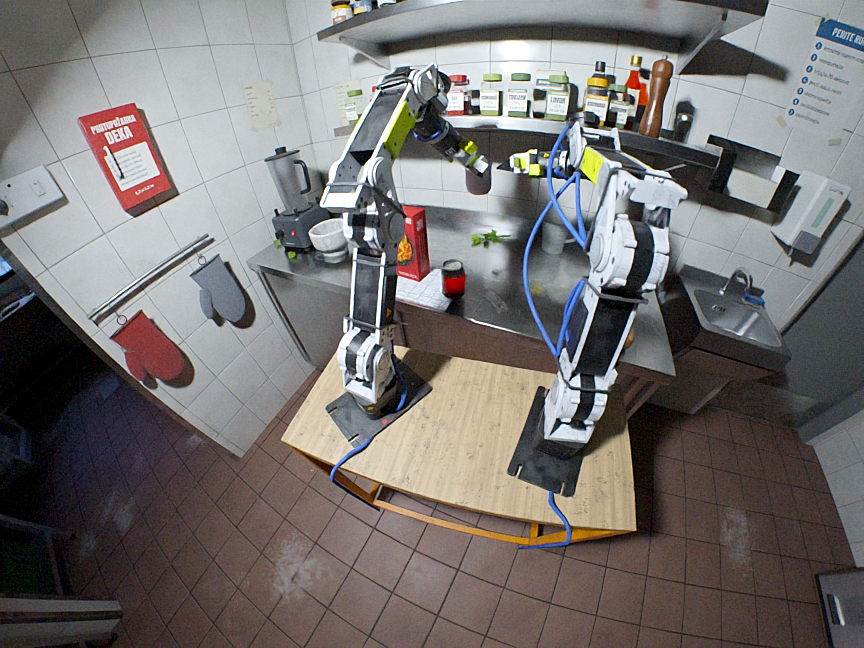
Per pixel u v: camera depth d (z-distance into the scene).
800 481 0.741
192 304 0.868
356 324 0.458
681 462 1.033
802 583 0.439
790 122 0.361
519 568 0.836
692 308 0.704
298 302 1.095
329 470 0.647
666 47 0.436
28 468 0.879
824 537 0.513
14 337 1.120
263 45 0.728
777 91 0.341
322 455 0.475
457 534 0.968
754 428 1.043
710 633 0.466
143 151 0.512
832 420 0.720
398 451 0.481
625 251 0.236
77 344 1.714
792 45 0.255
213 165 0.784
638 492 0.981
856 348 0.557
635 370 0.544
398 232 0.399
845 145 0.293
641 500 0.950
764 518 0.698
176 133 0.614
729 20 0.238
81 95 0.325
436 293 0.764
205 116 0.678
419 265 0.775
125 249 0.586
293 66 0.891
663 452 1.095
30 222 0.318
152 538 0.813
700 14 0.260
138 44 0.384
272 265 0.983
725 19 0.232
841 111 0.260
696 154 0.415
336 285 0.840
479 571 0.846
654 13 0.318
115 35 0.323
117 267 0.574
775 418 0.998
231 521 0.961
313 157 1.216
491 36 0.622
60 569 0.546
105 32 0.299
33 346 1.489
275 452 1.259
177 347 0.836
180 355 0.798
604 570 0.768
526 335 0.633
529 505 0.389
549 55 0.600
